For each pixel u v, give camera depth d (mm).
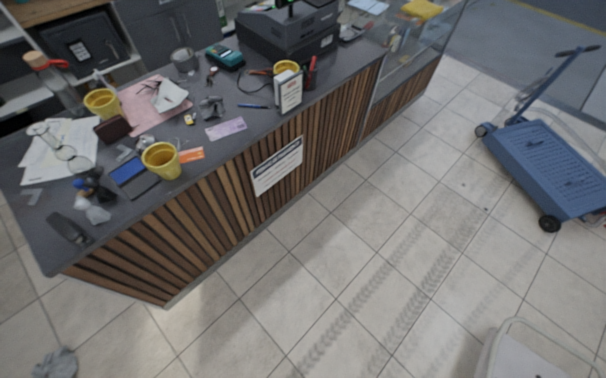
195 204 1027
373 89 1550
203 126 1027
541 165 1943
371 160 2143
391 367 1406
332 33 1265
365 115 1722
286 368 1388
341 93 1294
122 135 980
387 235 1803
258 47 1254
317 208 1894
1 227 1740
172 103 1078
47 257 743
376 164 2123
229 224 1326
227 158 964
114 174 880
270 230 1793
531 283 1667
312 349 1437
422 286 1632
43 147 944
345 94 1331
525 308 1585
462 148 2245
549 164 1951
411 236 1805
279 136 1137
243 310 1527
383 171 2088
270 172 1269
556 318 1562
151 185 868
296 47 1151
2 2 1545
